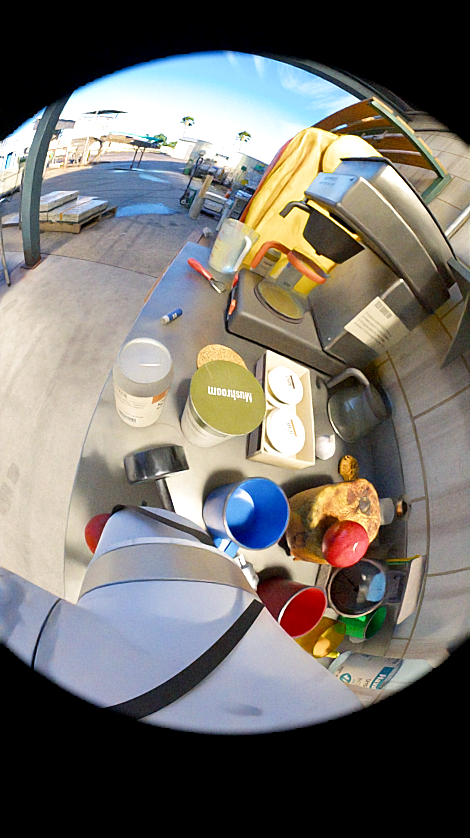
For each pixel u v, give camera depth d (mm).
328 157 337
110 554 53
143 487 241
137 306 1483
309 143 326
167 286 435
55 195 1206
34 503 629
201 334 408
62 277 1270
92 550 142
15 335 897
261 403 251
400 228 185
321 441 368
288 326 432
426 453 344
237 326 413
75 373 1046
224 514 193
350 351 439
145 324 360
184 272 489
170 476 239
